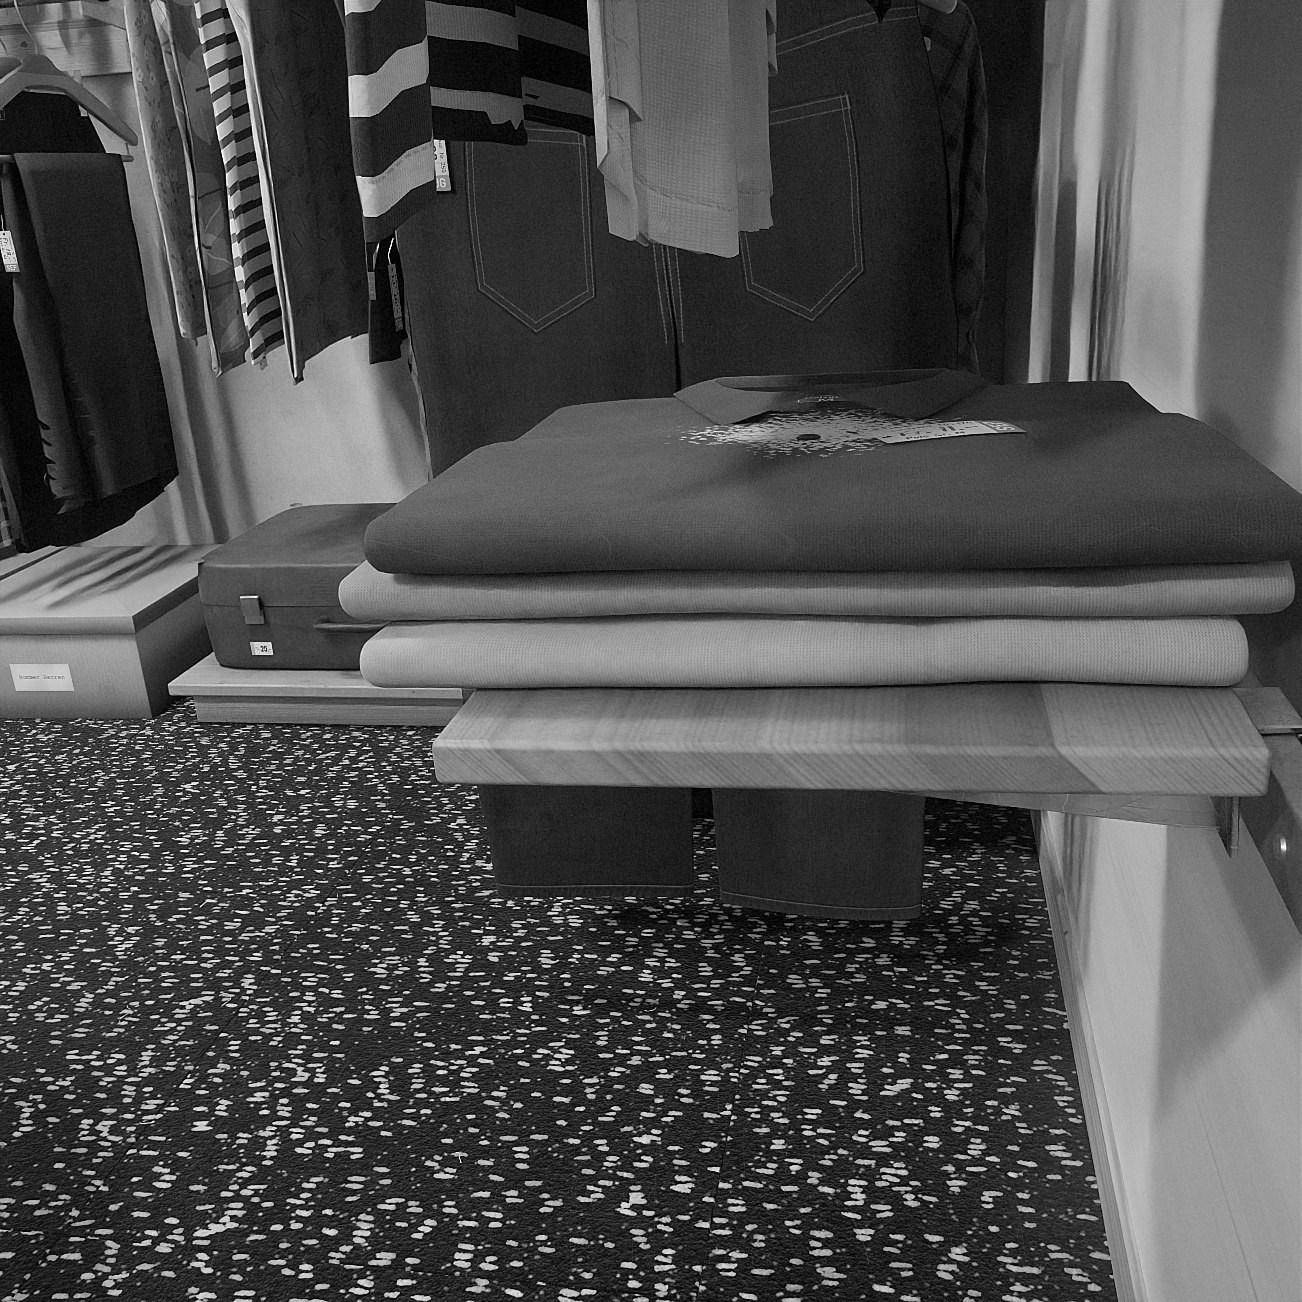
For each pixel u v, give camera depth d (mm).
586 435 617
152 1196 1042
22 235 1892
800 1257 944
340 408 2374
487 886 1470
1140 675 416
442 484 497
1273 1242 540
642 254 987
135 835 1644
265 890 1493
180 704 2065
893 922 1350
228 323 1809
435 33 409
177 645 2088
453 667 453
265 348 1792
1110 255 1000
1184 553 394
